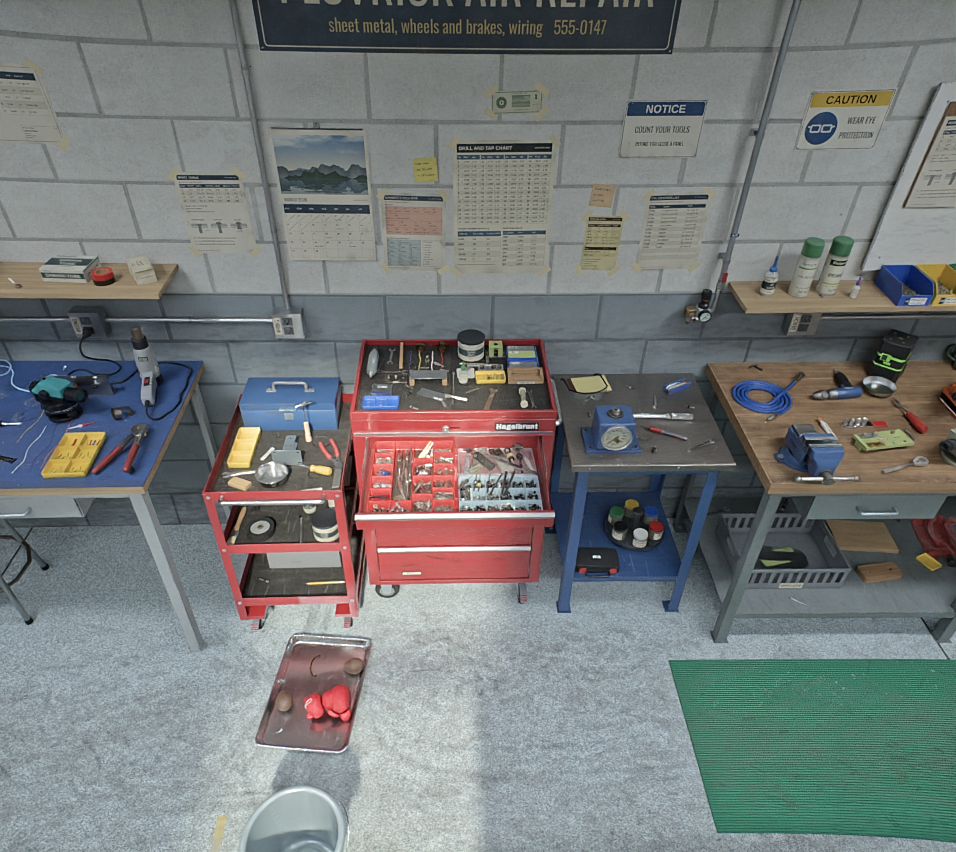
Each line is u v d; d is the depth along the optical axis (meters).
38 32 2.093
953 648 2.892
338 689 2.593
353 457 2.975
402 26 2.089
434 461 2.388
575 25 2.101
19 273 2.446
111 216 2.421
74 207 2.400
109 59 2.132
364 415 2.350
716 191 2.422
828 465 2.229
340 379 2.859
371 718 2.616
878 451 2.431
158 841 2.302
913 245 2.538
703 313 2.613
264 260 2.530
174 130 2.256
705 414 2.661
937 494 2.395
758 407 2.598
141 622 2.930
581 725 2.605
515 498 2.228
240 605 2.750
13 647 2.841
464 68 2.165
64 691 2.696
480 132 2.280
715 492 3.317
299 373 2.833
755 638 2.904
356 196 2.390
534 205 2.430
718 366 2.822
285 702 2.605
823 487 2.315
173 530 3.320
